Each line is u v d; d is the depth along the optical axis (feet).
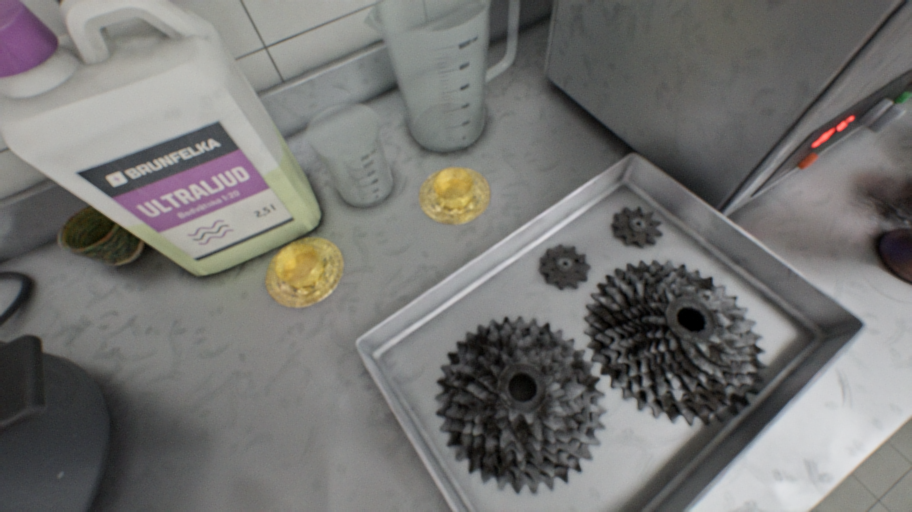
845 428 1.005
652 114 1.282
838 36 0.796
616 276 1.234
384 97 1.735
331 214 1.441
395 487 1.005
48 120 0.806
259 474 1.040
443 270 1.299
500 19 1.796
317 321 1.240
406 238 1.369
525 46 1.844
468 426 1.019
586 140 1.535
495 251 1.196
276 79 1.510
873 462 3.446
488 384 0.998
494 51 1.841
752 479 0.965
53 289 1.362
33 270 1.406
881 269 1.203
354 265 1.330
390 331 1.139
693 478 0.929
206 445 1.084
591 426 1.014
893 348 1.091
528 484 0.978
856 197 1.331
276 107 1.537
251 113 1.008
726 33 0.971
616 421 1.034
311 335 1.219
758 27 0.907
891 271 1.198
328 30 1.480
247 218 1.211
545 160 1.500
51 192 1.340
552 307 1.198
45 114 0.801
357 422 1.087
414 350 1.161
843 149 1.432
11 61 0.766
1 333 1.292
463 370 1.090
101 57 0.861
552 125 1.586
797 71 0.885
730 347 1.051
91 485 0.957
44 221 1.395
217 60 0.910
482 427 1.003
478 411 1.068
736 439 0.947
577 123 1.583
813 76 0.864
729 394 1.031
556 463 0.979
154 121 0.879
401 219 1.410
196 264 1.274
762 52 0.925
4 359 0.826
